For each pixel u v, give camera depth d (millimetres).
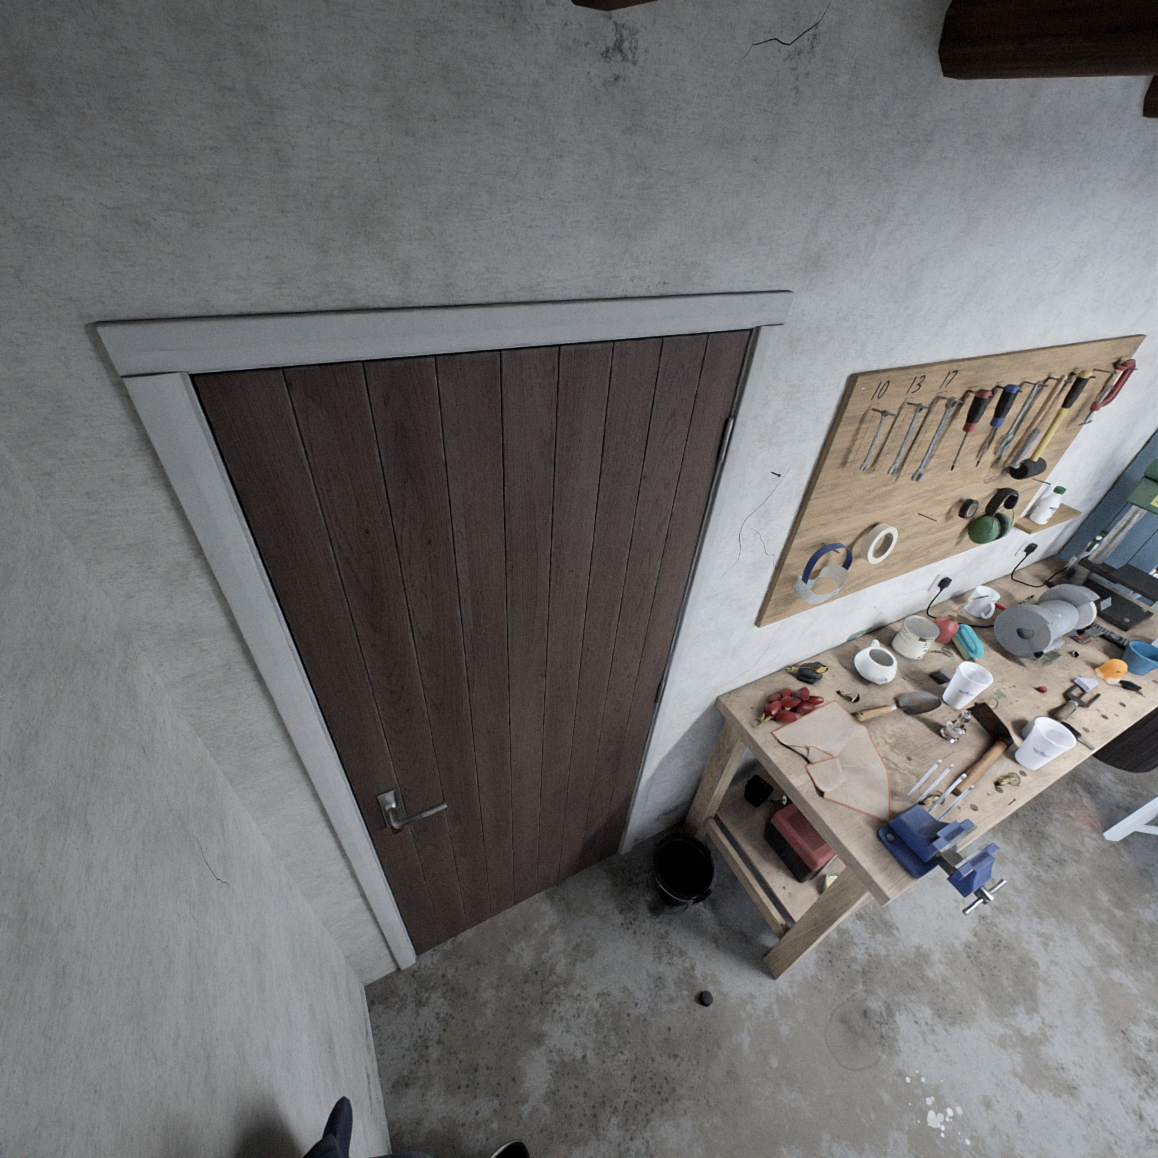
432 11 508
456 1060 1674
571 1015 1779
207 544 692
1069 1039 1822
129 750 636
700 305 819
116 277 516
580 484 941
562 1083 1650
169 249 522
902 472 1387
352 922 1501
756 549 1318
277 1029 875
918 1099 1678
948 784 1529
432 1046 1695
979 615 2106
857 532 1467
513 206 636
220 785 924
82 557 646
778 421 1077
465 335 686
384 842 1337
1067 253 1185
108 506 627
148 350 550
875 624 1993
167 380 573
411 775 1222
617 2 525
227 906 807
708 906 2063
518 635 1104
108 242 500
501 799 1481
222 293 560
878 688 1790
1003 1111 1670
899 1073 1723
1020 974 1960
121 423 586
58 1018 411
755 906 2075
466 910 1828
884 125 795
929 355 1174
